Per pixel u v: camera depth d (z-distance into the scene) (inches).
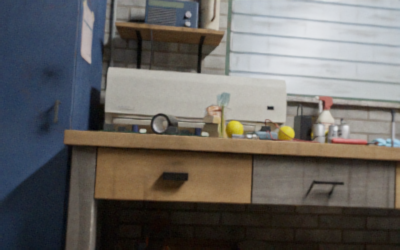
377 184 44.14
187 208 67.83
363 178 43.99
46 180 47.02
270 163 42.83
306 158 43.34
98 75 63.43
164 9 63.24
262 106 57.98
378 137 72.80
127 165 41.00
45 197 46.88
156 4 63.18
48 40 48.04
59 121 47.61
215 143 41.40
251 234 68.88
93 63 58.94
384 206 44.08
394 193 44.57
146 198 41.02
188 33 62.73
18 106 47.15
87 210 40.25
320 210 70.63
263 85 58.35
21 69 47.46
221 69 70.05
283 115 58.37
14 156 46.75
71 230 39.94
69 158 48.02
